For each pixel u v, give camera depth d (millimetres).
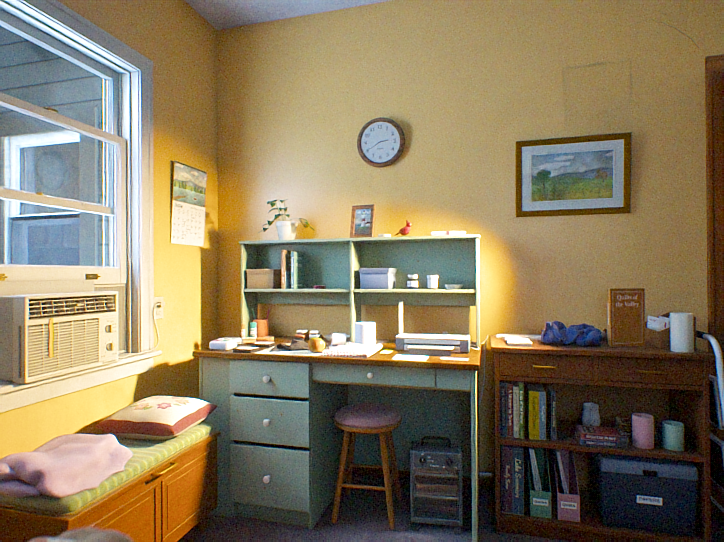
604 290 2216
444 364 1803
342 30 2582
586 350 1845
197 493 1875
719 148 2080
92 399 1897
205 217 2669
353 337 2360
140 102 2160
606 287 2214
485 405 2362
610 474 1857
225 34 2783
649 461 1835
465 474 2327
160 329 2295
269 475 2017
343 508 2164
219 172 2789
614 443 1858
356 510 2145
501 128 2348
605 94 2219
